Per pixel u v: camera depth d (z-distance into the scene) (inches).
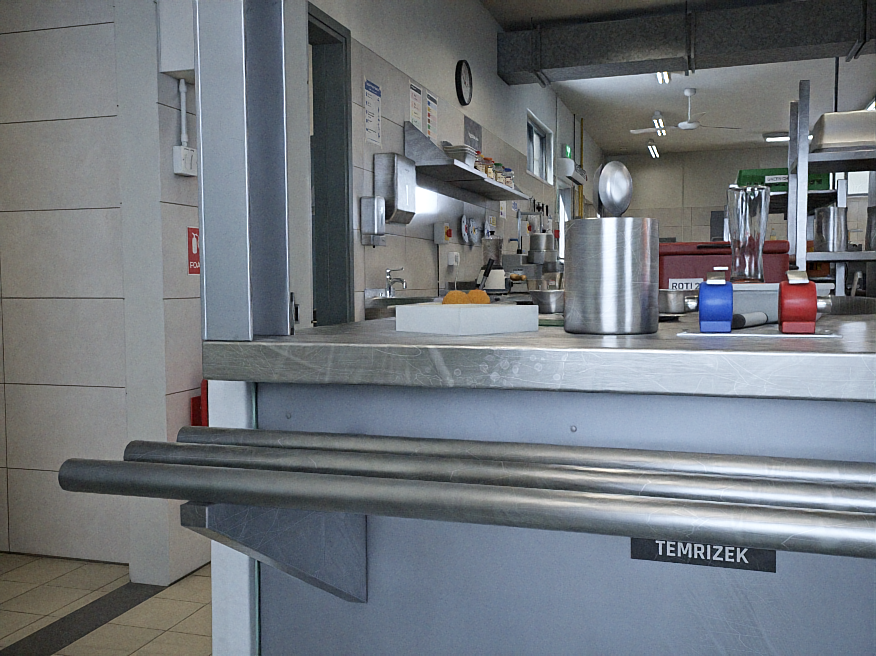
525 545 33.78
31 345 116.41
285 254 35.20
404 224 176.94
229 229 32.37
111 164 110.95
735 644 31.54
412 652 35.51
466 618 34.70
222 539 25.86
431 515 22.39
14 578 109.38
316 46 154.88
